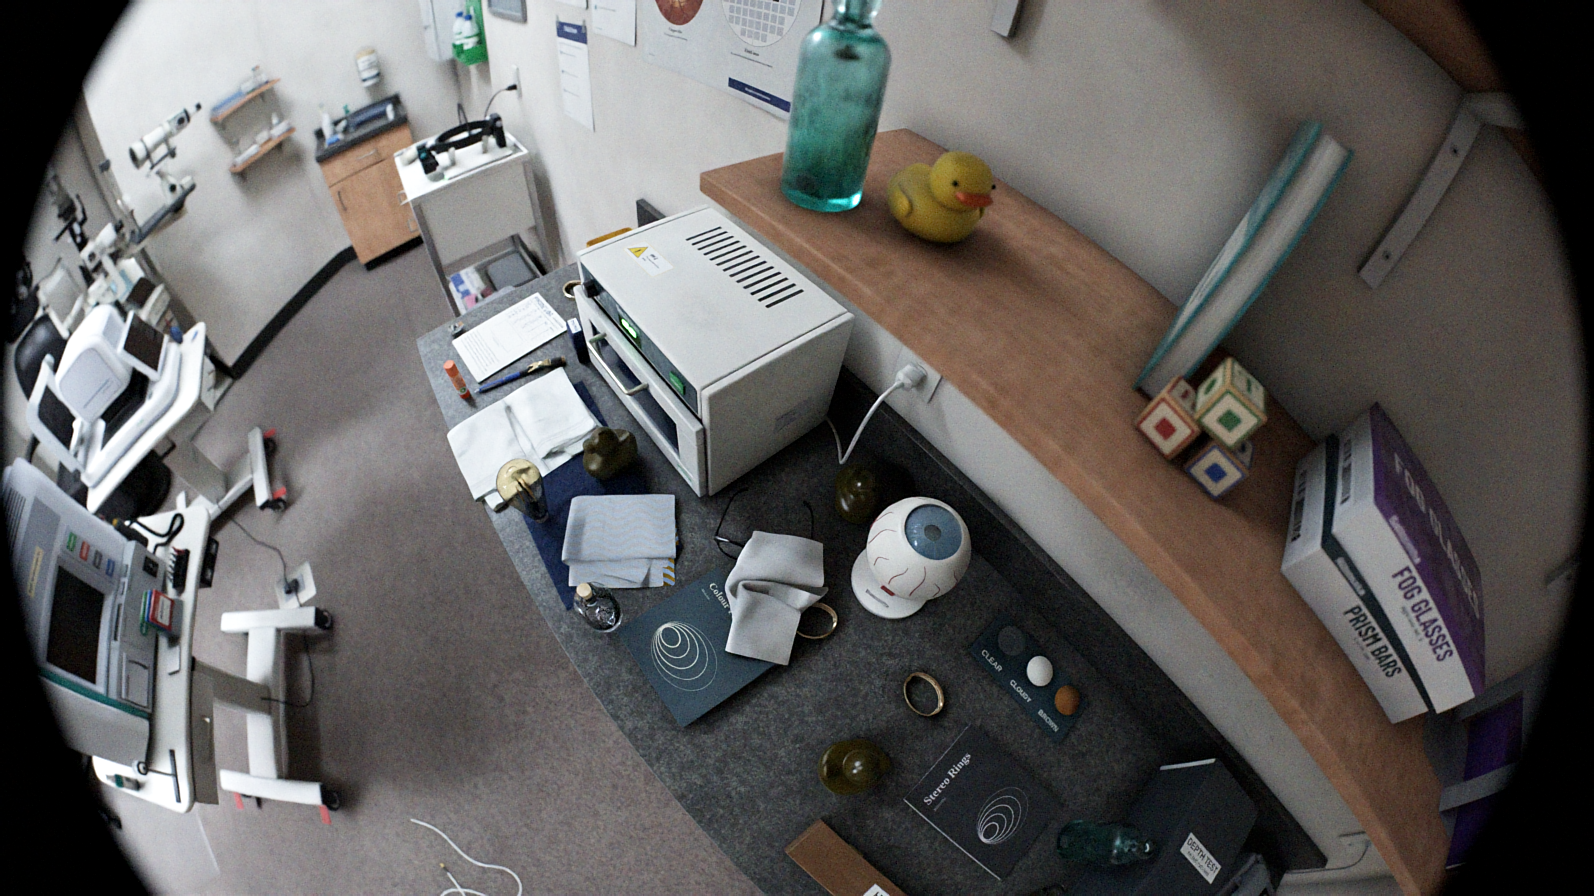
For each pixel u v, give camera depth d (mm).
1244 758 482
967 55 395
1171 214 339
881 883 451
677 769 537
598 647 612
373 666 1167
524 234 2184
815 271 336
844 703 614
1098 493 246
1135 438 269
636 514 717
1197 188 307
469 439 746
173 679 444
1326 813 348
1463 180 106
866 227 353
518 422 786
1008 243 374
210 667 668
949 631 687
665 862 1036
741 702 599
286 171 1538
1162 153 315
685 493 764
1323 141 130
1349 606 184
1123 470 253
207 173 1060
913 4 395
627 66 821
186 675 471
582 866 985
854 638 668
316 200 1818
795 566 666
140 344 666
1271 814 431
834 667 641
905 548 565
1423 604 135
